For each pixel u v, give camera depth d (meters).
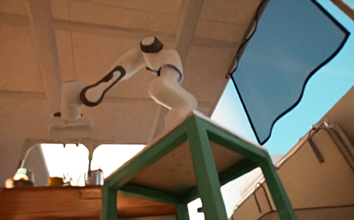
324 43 1.403
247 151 0.798
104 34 2.013
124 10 1.915
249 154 0.815
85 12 1.885
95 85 1.160
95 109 2.680
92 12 1.892
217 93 2.760
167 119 0.997
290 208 0.754
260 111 1.976
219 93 2.750
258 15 2.005
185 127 0.679
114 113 2.770
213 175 0.569
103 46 2.123
